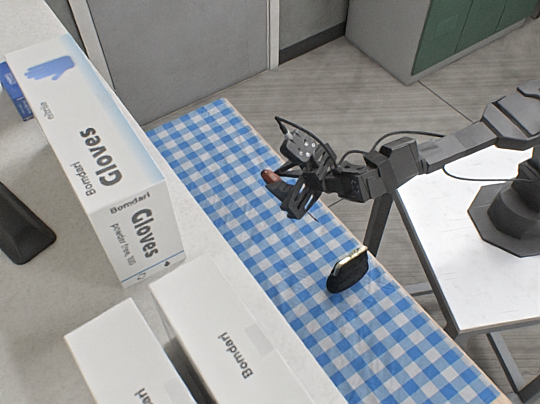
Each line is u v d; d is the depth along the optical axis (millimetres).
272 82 2918
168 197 430
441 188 1310
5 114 631
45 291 490
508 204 1177
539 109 886
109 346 353
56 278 498
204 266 388
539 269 1172
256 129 2706
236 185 1330
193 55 2600
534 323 1141
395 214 2373
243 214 1276
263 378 338
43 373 445
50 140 438
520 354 1987
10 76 617
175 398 332
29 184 566
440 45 2750
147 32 2365
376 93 2849
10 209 521
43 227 527
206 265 388
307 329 1098
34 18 743
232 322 361
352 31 3052
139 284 493
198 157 1389
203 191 1321
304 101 2823
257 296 483
